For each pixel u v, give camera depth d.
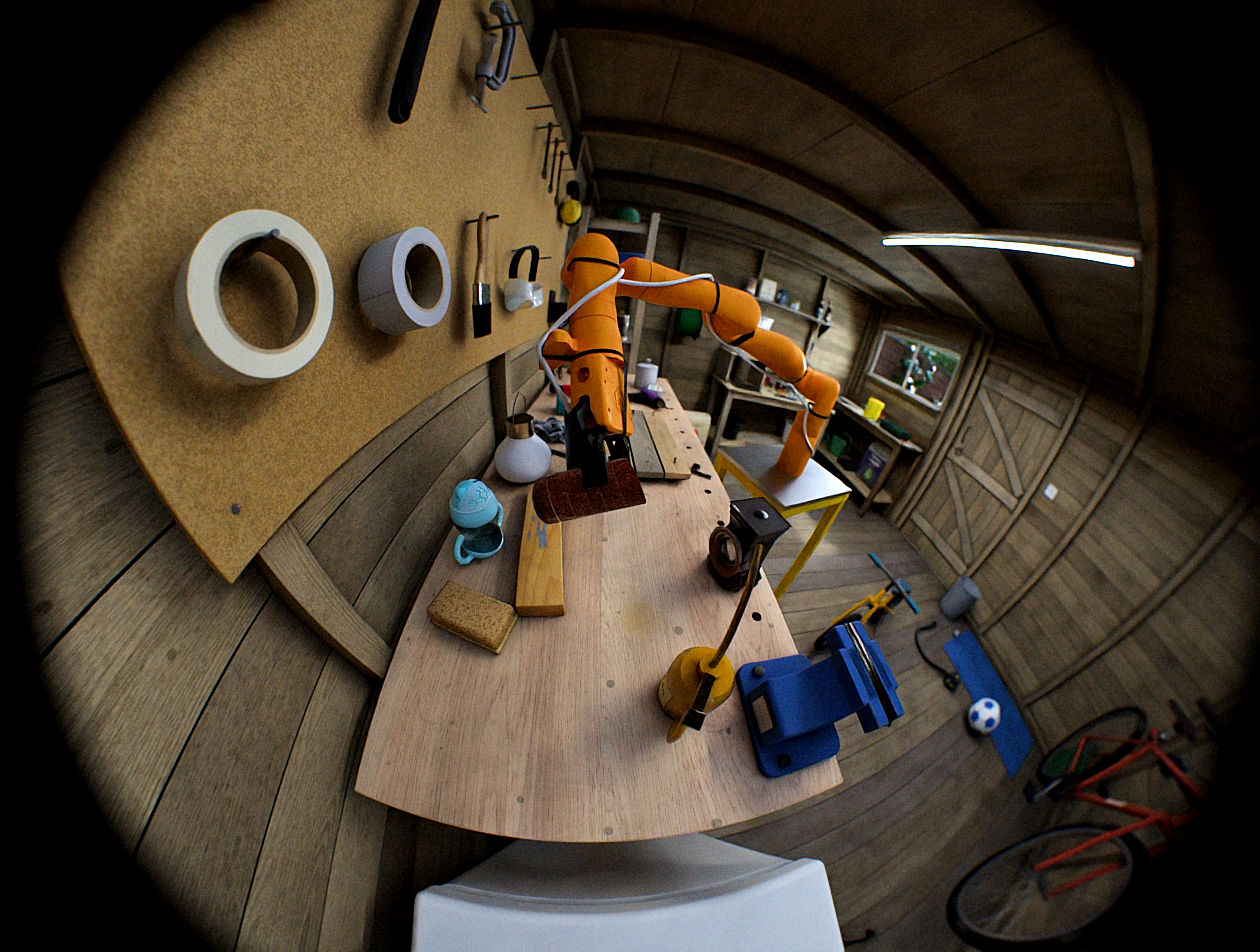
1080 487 0.649
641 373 1.341
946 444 1.854
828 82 0.231
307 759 0.101
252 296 0.058
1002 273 0.589
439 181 0.197
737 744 0.280
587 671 0.343
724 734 0.291
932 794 0.538
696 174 1.083
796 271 2.359
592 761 0.247
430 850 0.203
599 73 0.348
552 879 0.187
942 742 0.748
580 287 0.336
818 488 0.854
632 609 0.437
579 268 0.327
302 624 0.163
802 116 0.416
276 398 0.107
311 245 0.074
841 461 2.868
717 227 1.848
